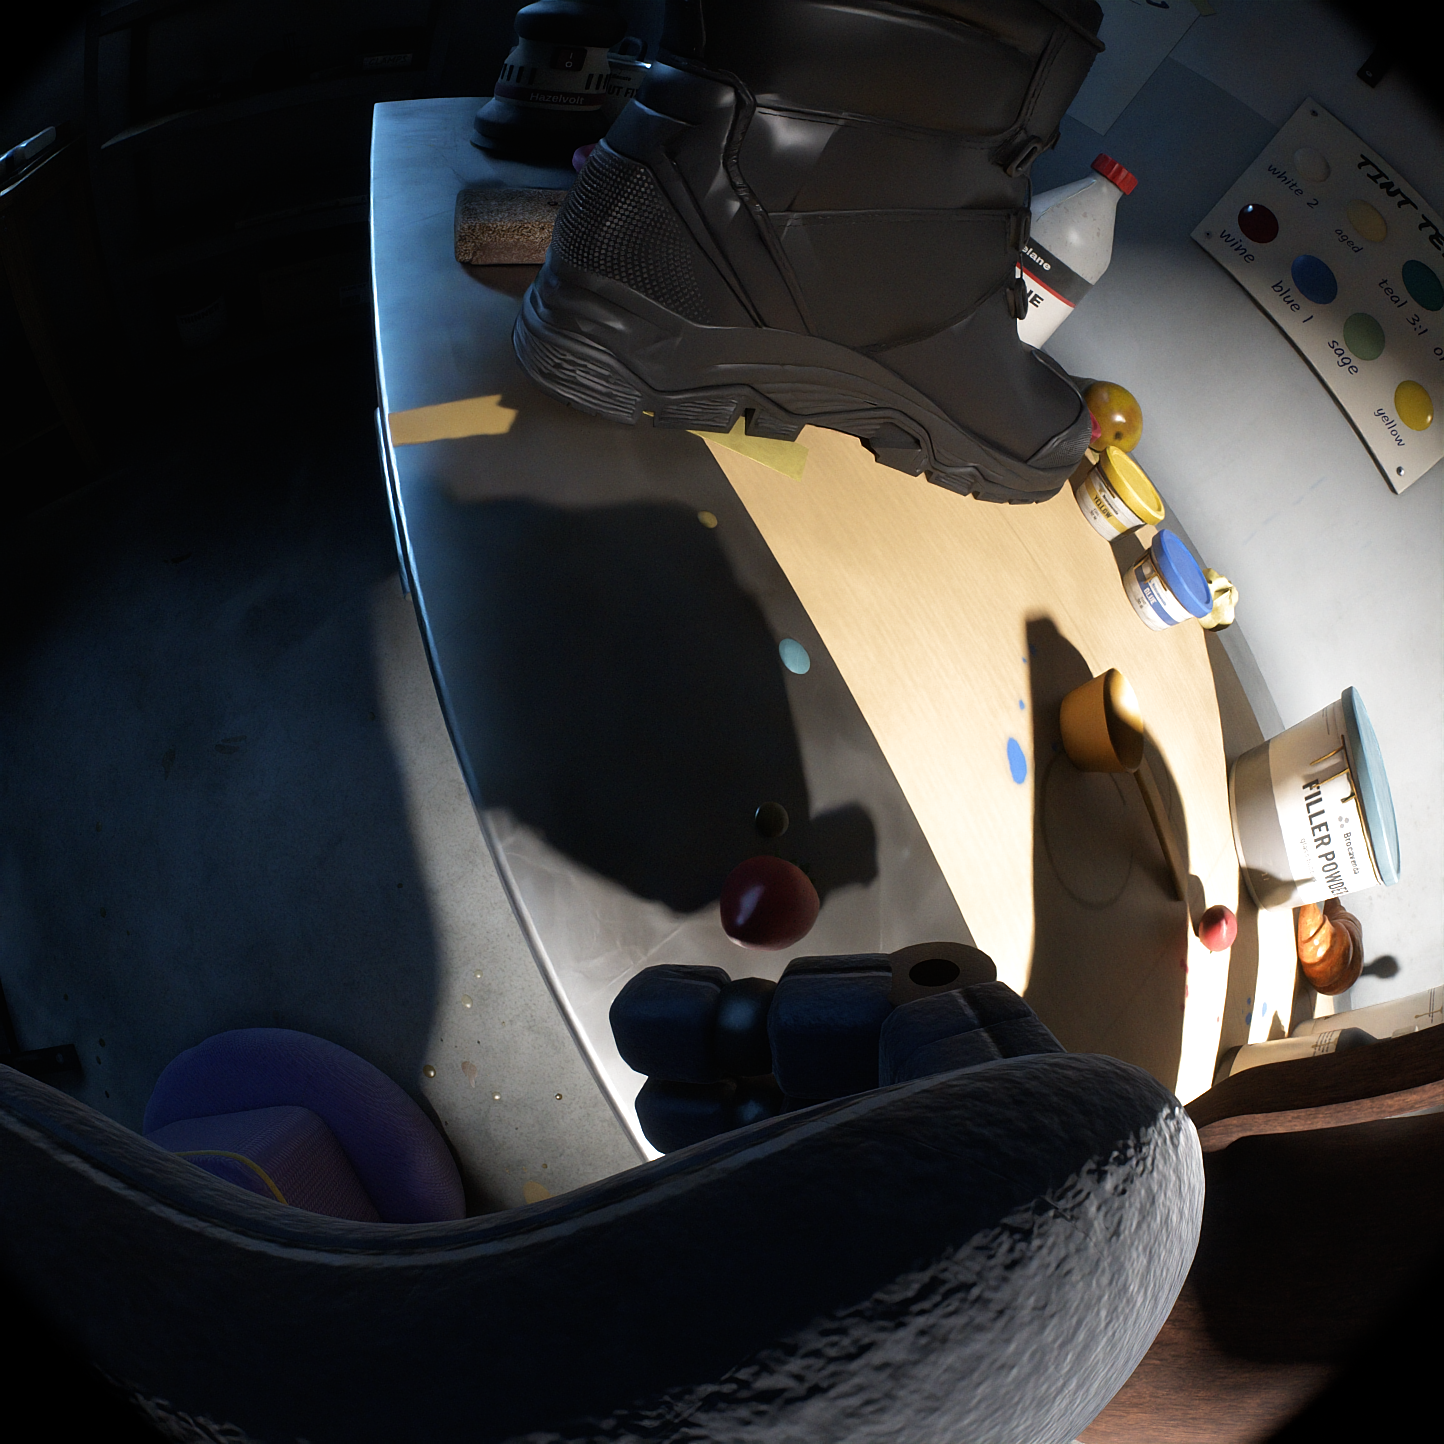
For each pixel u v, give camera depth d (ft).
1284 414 0.959
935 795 0.592
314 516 3.472
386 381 0.579
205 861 2.366
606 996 0.408
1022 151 0.357
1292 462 0.991
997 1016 0.169
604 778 0.484
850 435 0.820
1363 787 0.538
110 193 1.476
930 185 0.411
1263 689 1.210
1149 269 1.131
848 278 0.516
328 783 2.870
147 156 1.477
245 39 1.148
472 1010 2.665
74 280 1.848
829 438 0.796
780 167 0.389
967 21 0.216
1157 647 0.948
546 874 0.434
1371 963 0.871
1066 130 1.063
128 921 1.970
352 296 3.704
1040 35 0.210
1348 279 0.559
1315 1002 0.789
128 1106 1.438
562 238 0.485
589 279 0.508
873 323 0.580
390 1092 2.131
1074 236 0.759
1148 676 0.884
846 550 0.700
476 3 2.008
